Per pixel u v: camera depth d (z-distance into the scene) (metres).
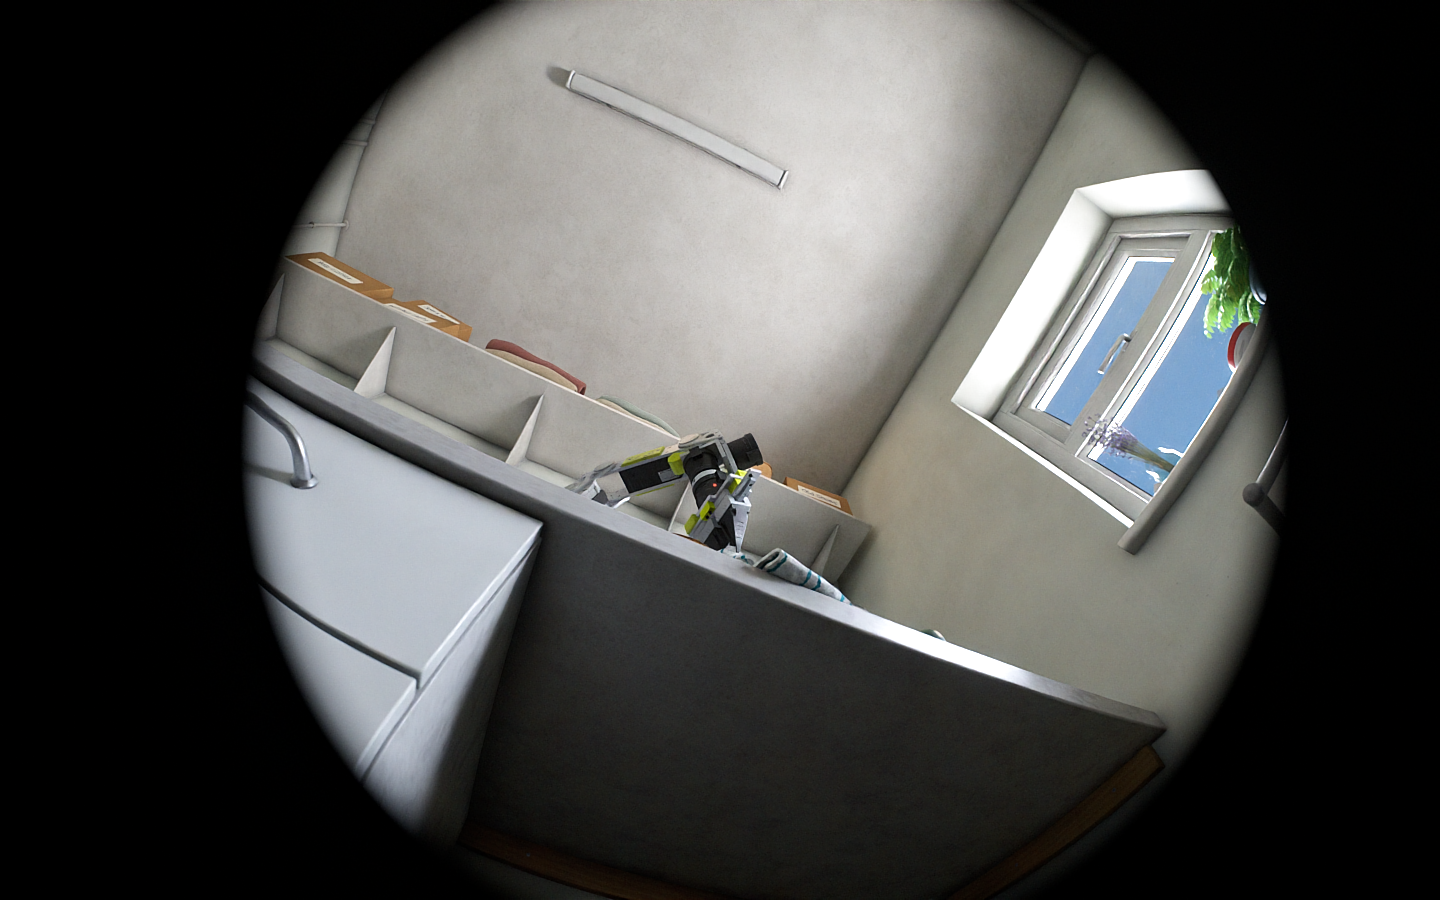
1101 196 1.268
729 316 1.869
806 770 0.528
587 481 0.838
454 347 1.406
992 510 1.138
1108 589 0.746
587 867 0.612
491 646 0.371
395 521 0.311
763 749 0.512
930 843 0.607
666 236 1.755
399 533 0.304
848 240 1.767
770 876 0.635
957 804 0.567
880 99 1.579
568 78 1.492
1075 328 1.395
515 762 0.528
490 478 0.386
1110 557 0.770
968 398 1.576
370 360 1.413
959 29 1.474
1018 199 1.678
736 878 0.638
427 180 1.644
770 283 1.824
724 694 0.477
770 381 1.969
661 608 0.434
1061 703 0.496
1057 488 0.962
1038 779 0.554
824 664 0.462
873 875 0.642
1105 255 1.341
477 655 0.334
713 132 1.621
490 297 1.824
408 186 1.647
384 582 0.265
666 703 0.482
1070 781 0.562
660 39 1.494
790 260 1.793
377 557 0.277
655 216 1.727
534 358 1.624
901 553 1.456
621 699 0.480
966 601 1.084
